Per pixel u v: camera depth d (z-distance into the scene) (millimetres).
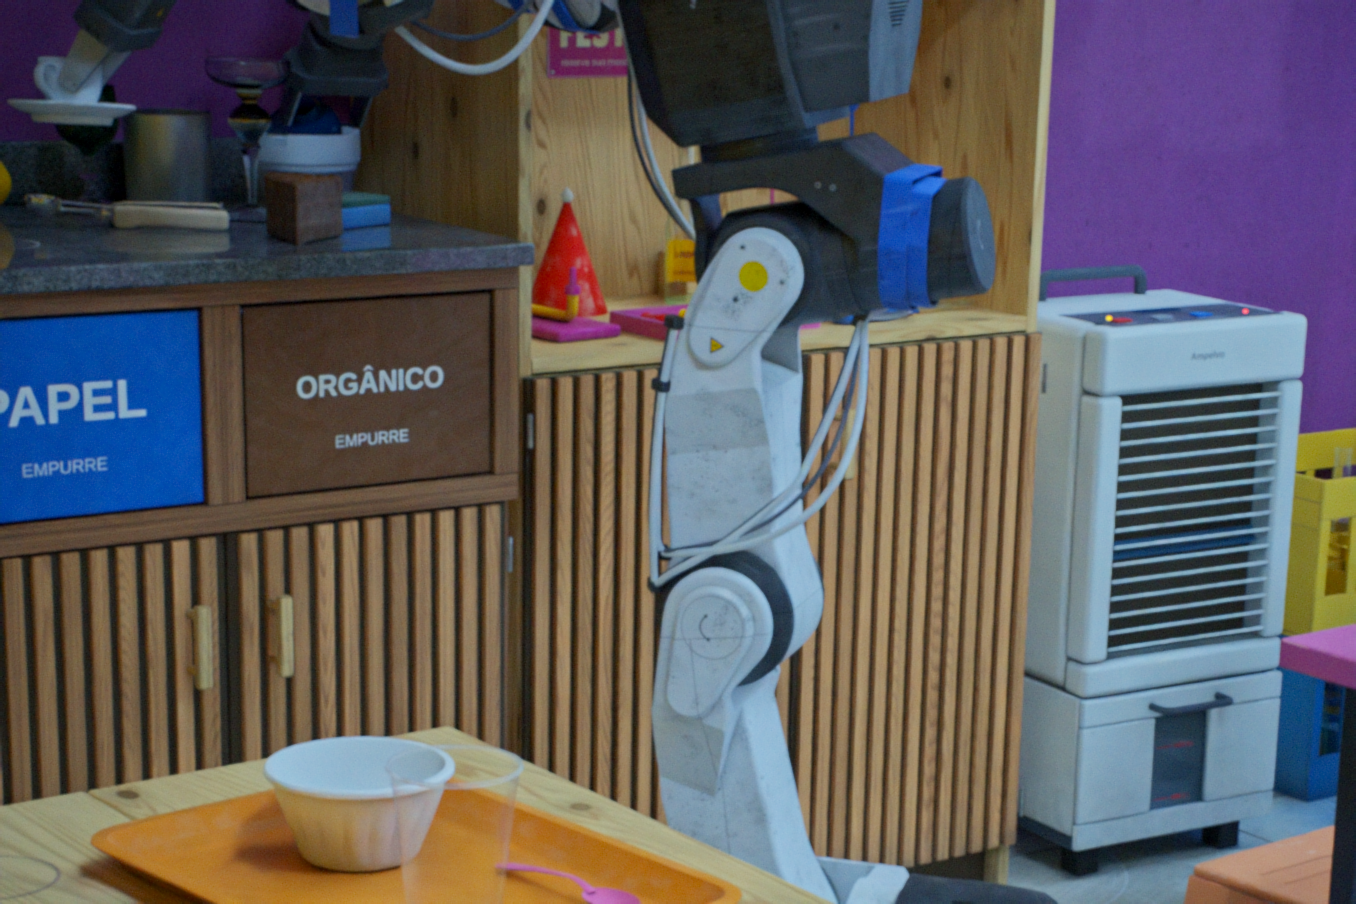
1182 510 4048
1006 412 3809
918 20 2856
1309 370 4740
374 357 3139
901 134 3974
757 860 2972
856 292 2803
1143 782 4068
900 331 3691
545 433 3377
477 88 3349
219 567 3092
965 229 2749
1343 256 4725
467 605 3278
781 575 2888
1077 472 3927
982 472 3799
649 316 3590
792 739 3720
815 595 2965
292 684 3174
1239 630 4103
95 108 2824
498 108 3319
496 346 3223
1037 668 4054
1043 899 2947
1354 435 4759
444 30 3390
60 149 3376
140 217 3182
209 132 3344
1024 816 4124
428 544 3229
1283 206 4616
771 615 2874
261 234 3189
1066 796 4033
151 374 2991
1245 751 4161
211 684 3066
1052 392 3952
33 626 2979
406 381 3169
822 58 2702
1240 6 4461
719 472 2879
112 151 3413
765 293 2781
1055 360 3938
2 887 1749
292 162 3350
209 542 3068
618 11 2775
